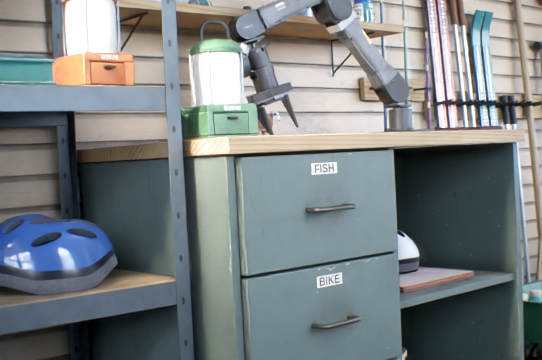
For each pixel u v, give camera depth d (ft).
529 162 10.447
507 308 7.055
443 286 6.521
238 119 5.275
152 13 6.176
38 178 6.145
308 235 5.298
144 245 5.679
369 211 5.674
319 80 8.037
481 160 7.188
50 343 6.166
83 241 4.894
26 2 6.087
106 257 5.023
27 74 4.524
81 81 4.875
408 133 5.937
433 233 7.631
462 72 9.540
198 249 5.203
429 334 7.721
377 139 5.719
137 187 5.707
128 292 4.840
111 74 4.985
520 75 10.341
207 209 5.109
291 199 5.208
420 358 7.816
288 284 5.180
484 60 9.684
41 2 6.168
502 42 10.130
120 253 5.929
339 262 5.515
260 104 6.457
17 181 6.033
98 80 4.917
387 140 5.787
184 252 5.095
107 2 5.014
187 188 5.258
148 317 5.694
